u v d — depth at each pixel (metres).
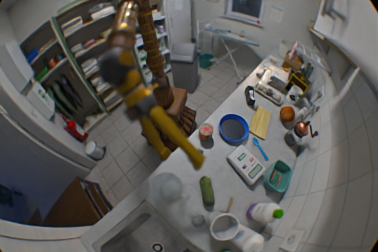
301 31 0.992
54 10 0.479
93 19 0.880
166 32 1.820
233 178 0.550
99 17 0.923
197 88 2.218
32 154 0.577
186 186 0.545
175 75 1.890
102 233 0.392
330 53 0.445
